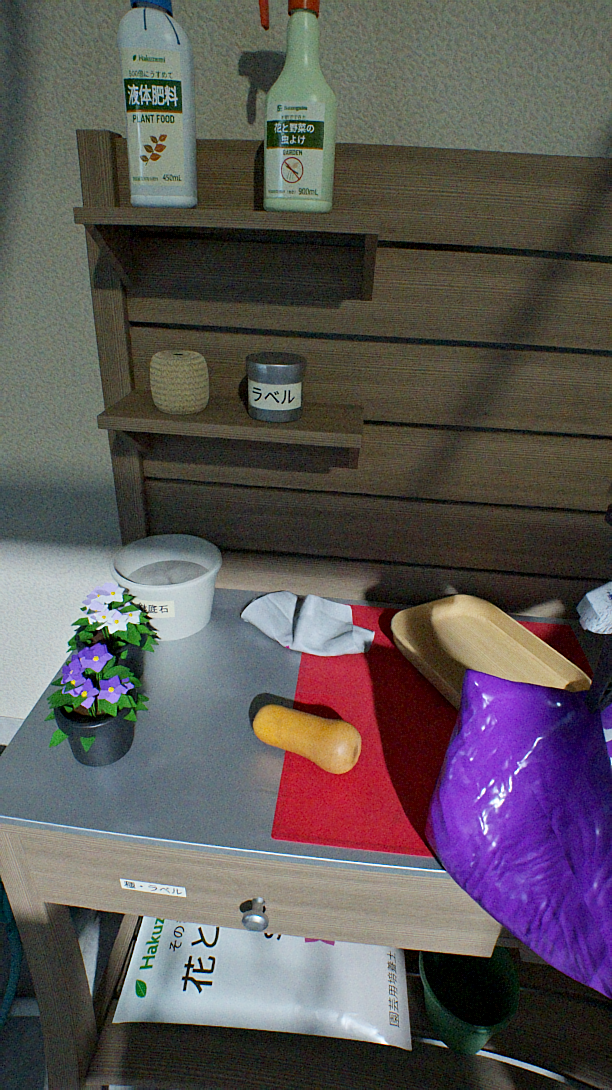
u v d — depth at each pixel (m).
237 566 1.013
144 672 0.823
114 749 0.670
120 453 0.919
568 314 0.783
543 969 1.049
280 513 0.958
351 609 0.974
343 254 0.776
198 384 0.769
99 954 1.214
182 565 0.952
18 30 0.731
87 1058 0.911
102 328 0.833
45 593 1.124
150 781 0.666
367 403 0.862
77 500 1.025
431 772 0.693
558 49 0.688
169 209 0.643
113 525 1.042
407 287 0.787
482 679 0.549
